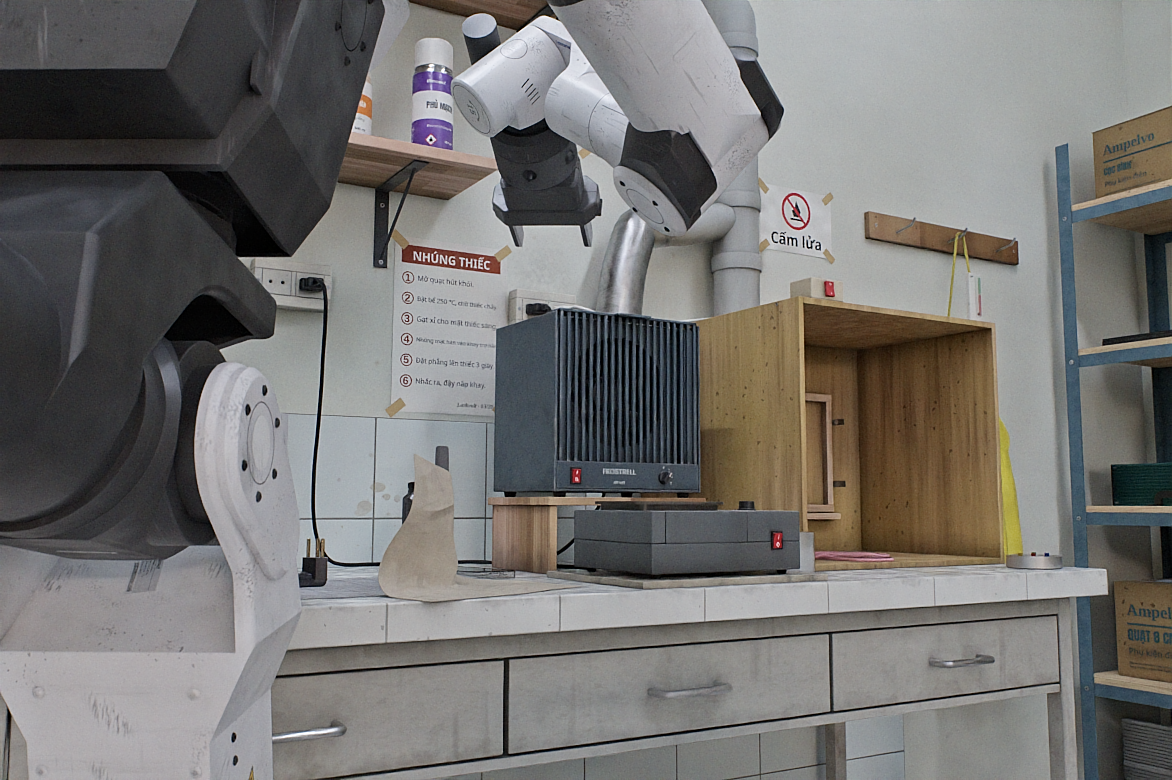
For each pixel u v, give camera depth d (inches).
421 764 43.39
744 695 52.23
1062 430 103.50
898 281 93.49
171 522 20.64
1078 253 107.53
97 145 20.85
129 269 17.91
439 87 65.26
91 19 18.43
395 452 67.83
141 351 18.38
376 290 68.27
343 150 25.97
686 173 30.73
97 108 19.74
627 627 49.01
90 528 19.46
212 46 19.40
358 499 66.28
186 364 21.17
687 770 77.10
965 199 99.21
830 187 90.24
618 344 61.78
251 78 20.70
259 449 22.06
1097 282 108.74
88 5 18.43
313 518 62.87
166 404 19.99
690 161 30.66
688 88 29.17
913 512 77.38
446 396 70.04
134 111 19.84
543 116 40.91
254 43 20.65
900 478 78.64
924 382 77.21
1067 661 65.16
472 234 72.21
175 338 25.30
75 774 23.10
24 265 16.08
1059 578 63.05
